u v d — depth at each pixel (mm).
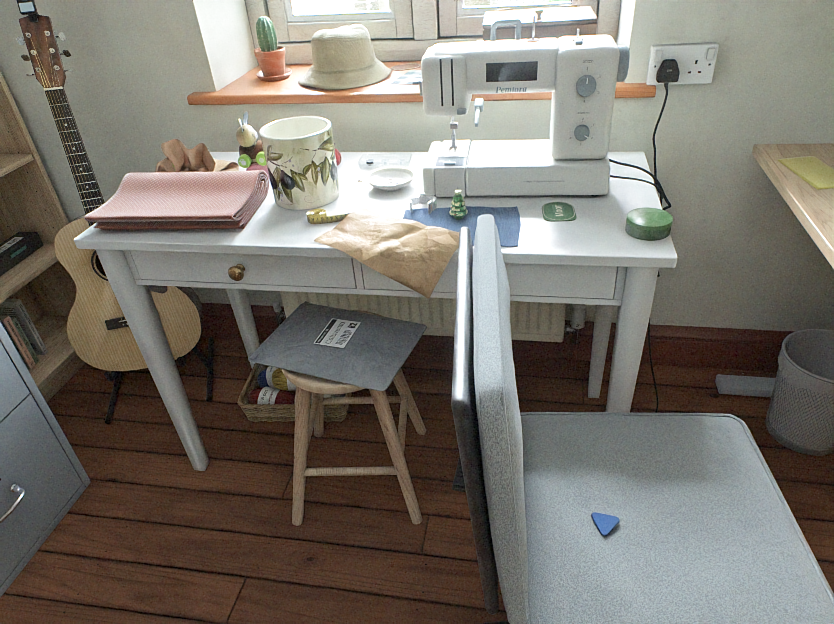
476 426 716
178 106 1771
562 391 1899
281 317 2066
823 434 1581
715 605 854
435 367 2034
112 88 1776
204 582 1447
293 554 1491
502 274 815
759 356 1885
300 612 1370
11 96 1813
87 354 1862
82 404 2002
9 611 1425
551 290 1192
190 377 2078
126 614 1397
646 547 935
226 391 2005
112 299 1823
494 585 810
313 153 1273
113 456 1801
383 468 1479
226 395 1989
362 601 1380
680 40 1448
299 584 1426
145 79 1742
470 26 1801
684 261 1767
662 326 1899
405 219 1251
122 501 1662
